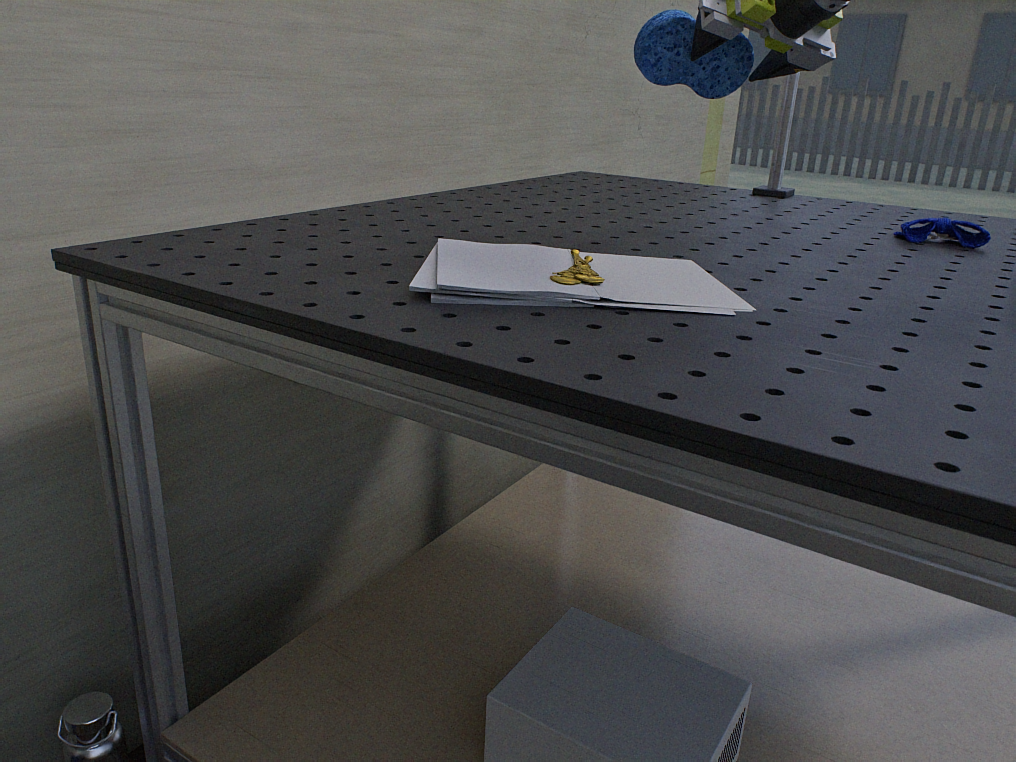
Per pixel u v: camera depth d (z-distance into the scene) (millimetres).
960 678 1152
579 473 530
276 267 769
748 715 1067
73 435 1049
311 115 1255
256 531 1366
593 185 1469
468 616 1237
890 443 443
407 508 1726
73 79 945
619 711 903
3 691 1051
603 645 1008
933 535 416
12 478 995
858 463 417
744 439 447
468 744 1001
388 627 1204
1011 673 1166
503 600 1278
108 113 989
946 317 699
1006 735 1052
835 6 824
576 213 1155
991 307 747
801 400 498
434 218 1065
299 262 793
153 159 1052
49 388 1008
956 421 477
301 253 831
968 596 415
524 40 1683
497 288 677
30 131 919
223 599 1339
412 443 1685
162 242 853
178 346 1151
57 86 932
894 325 668
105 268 757
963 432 462
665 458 491
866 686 1128
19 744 1088
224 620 1352
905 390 523
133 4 983
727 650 1188
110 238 1028
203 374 1199
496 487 2034
